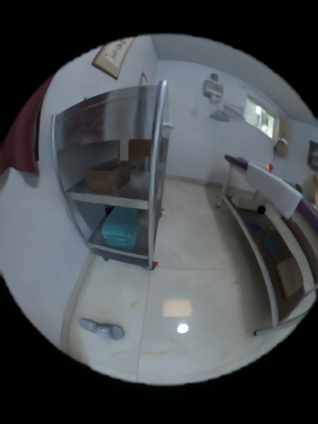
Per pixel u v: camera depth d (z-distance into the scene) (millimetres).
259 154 1448
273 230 719
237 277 586
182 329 325
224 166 1738
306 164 658
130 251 545
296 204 249
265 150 1358
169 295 502
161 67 670
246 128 1223
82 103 136
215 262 704
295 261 322
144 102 163
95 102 146
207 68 572
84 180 438
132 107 170
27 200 147
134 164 700
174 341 258
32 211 175
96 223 667
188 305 452
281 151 1102
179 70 708
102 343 164
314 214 129
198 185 1894
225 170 1779
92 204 600
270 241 589
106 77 223
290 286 199
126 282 535
